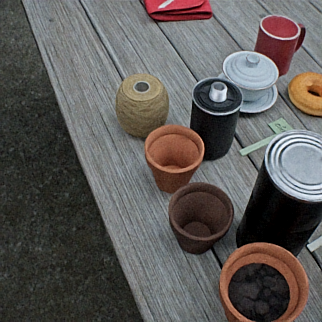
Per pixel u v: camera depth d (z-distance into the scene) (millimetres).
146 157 623
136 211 664
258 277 523
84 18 959
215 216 612
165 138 666
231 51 891
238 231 624
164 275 602
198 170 710
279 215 488
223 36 921
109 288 1381
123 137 750
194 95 645
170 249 626
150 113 690
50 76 843
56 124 1797
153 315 568
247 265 536
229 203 576
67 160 1686
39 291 1370
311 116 784
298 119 782
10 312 1324
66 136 1759
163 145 673
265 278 522
